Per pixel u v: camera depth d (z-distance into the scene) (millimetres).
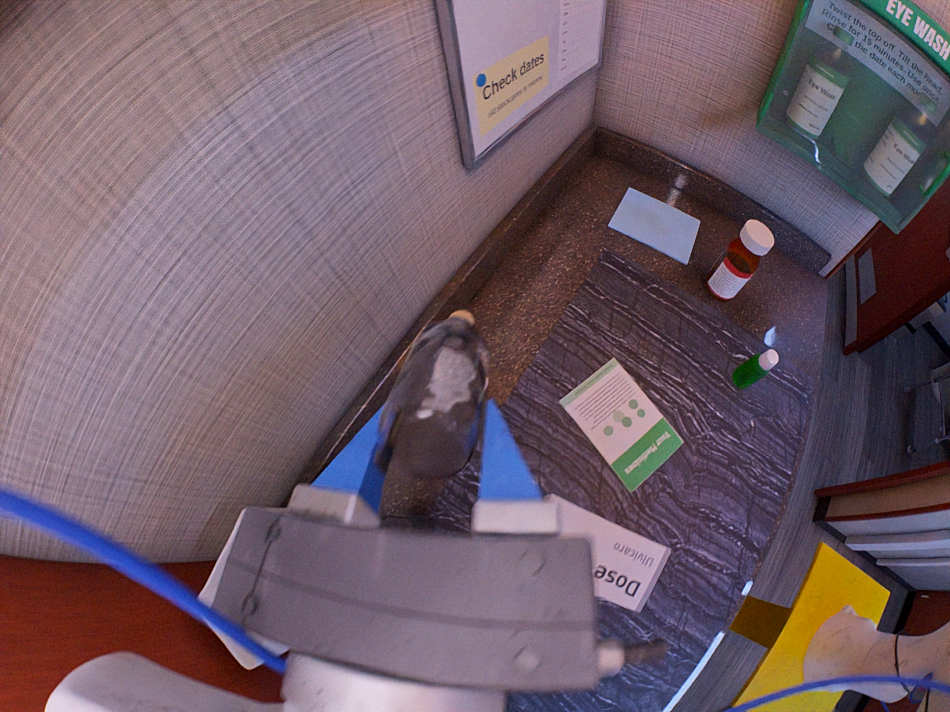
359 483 120
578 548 80
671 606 333
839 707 515
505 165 433
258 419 289
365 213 283
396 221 323
